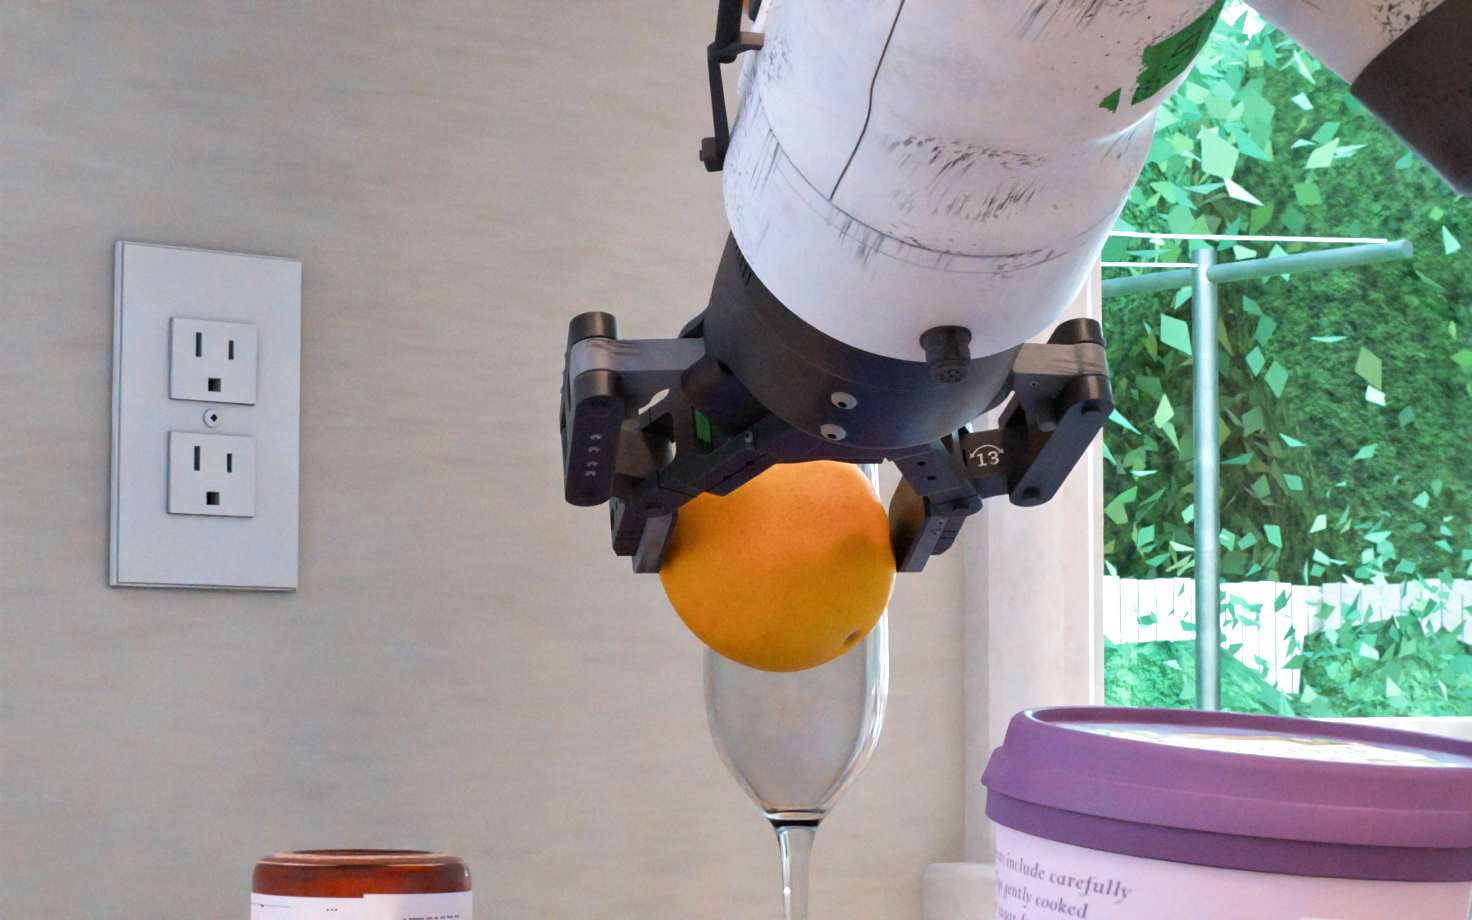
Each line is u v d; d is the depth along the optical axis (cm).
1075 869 59.7
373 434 113.1
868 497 87.4
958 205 66.3
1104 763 59.3
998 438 85.2
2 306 103.9
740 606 86.0
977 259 67.6
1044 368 80.6
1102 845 59.0
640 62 122.0
